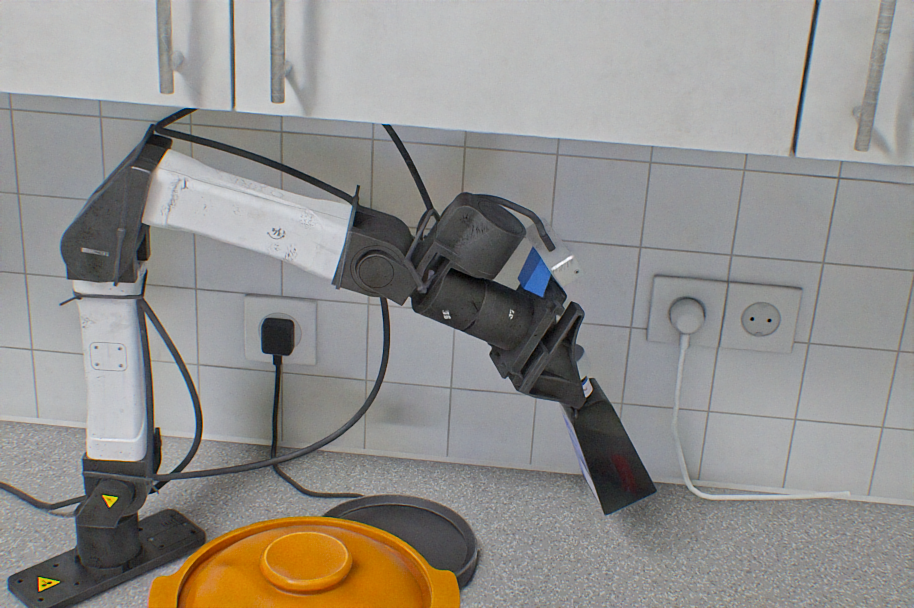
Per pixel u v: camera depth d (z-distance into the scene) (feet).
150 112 5.133
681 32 3.848
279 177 5.200
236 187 4.258
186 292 5.435
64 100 5.141
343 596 4.023
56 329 5.553
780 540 5.300
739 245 5.166
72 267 4.257
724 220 5.129
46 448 5.576
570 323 4.436
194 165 4.289
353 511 5.232
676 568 5.105
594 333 5.367
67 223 5.352
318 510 5.302
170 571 4.919
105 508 4.646
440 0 3.865
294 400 5.602
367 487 5.460
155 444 4.763
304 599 3.999
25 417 5.739
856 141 3.801
